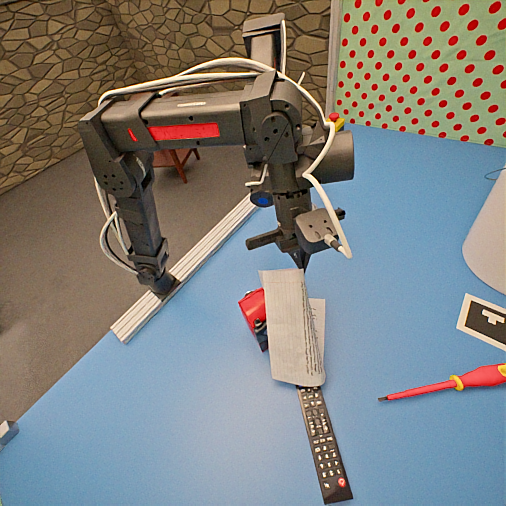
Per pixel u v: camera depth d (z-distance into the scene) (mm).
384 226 705
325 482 387
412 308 549
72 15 3033
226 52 2562
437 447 403
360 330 539
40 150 3283
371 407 451
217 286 676
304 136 317
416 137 944
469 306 530
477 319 511
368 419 441
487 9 664
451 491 371
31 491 462
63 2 2934
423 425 423
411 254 633
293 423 457
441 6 712
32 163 3270
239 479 421
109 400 539
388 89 924
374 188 809
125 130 318
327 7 1779
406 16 770
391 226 700
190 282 701
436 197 738
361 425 438
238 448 448
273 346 463
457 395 440
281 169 331
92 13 3165
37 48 2914
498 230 481
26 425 537
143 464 458
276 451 436
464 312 524
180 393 523
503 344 476
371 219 729
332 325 556
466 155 831
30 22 2797
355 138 1013
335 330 548
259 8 2079
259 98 264
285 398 484
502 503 356
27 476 478
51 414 542
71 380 582
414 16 759
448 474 383
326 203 248
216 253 752
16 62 2830
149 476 445
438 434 413
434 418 426
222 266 717
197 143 321
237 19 2262
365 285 602
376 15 813
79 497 444
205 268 723
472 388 443
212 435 467
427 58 801
